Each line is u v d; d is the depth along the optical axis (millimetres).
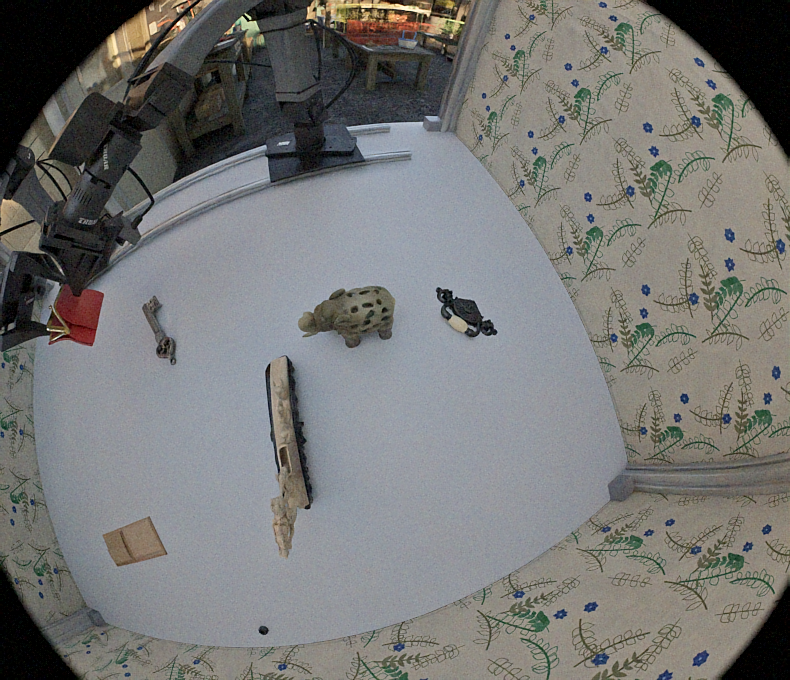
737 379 164
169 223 380
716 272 165
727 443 183
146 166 864
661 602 116
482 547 344
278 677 183
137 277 363
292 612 284
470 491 362
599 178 287
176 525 288
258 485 327
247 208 423
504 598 284
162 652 161
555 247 454
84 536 218
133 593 221
